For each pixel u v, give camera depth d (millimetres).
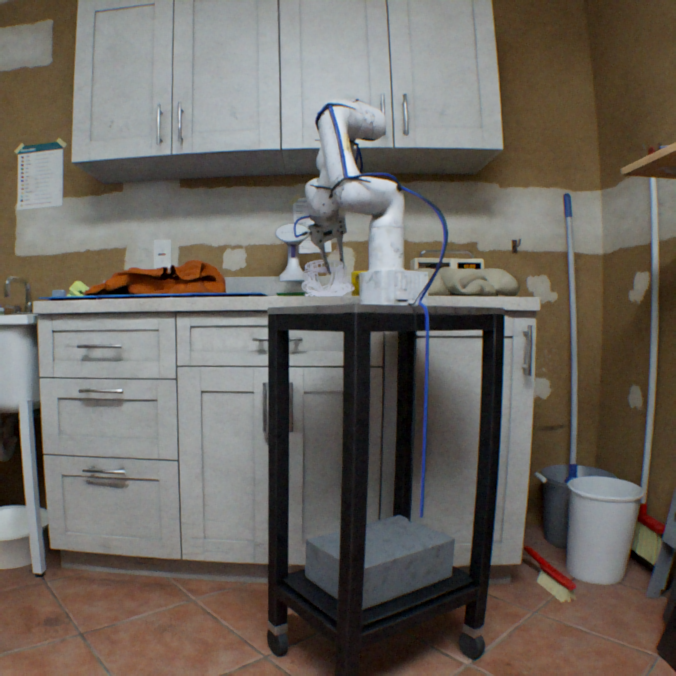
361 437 983
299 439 1559
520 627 1331
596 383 1979
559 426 2009
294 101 1728
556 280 1973
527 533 1970
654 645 1157
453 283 1501
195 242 2133
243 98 1755
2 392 1676
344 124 1129
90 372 1620
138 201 2149
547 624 1329
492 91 1645
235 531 1610
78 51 1802
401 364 1422
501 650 1236
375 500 1545
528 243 1977
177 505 1617
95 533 1666
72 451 1646
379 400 1524
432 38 1663
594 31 1823
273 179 2079
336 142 1122
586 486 1693
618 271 1827
